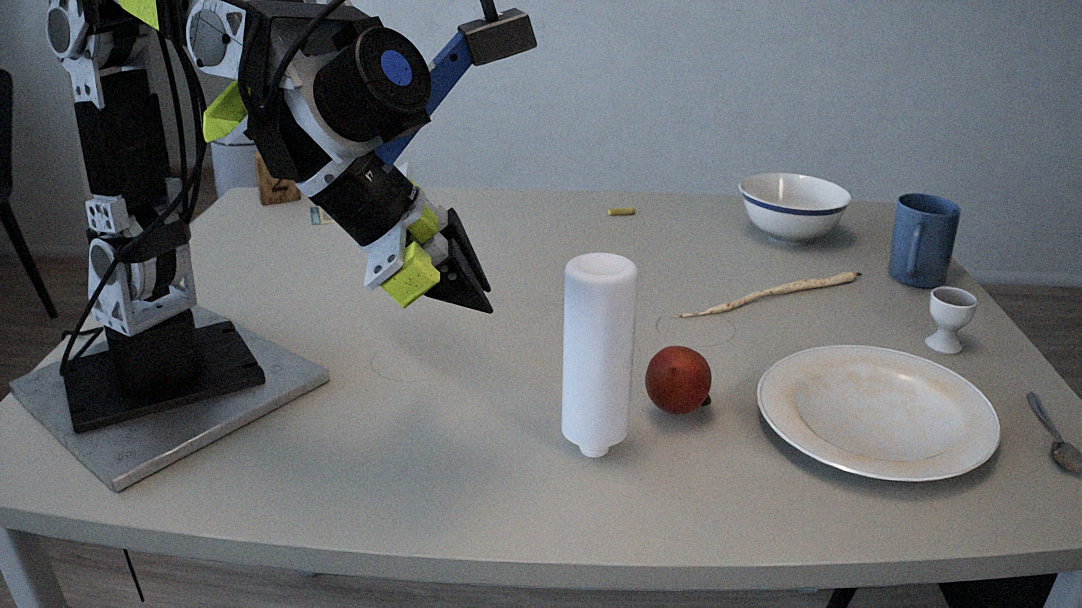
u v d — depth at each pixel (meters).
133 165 0.652
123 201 0.646
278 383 0.753
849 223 1.174
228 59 0.500
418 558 0.573
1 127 2.307
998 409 0.727
